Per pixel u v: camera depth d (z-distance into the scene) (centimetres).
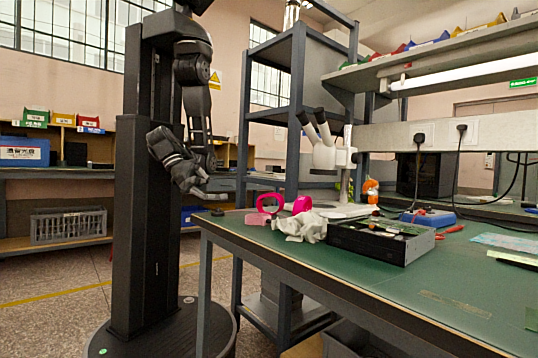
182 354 86.7
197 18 313.9
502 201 108.5
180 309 112.6
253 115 126.2
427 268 41.4
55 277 188.3
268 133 393.5
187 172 73.1
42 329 132.3
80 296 164.7
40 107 225.1
